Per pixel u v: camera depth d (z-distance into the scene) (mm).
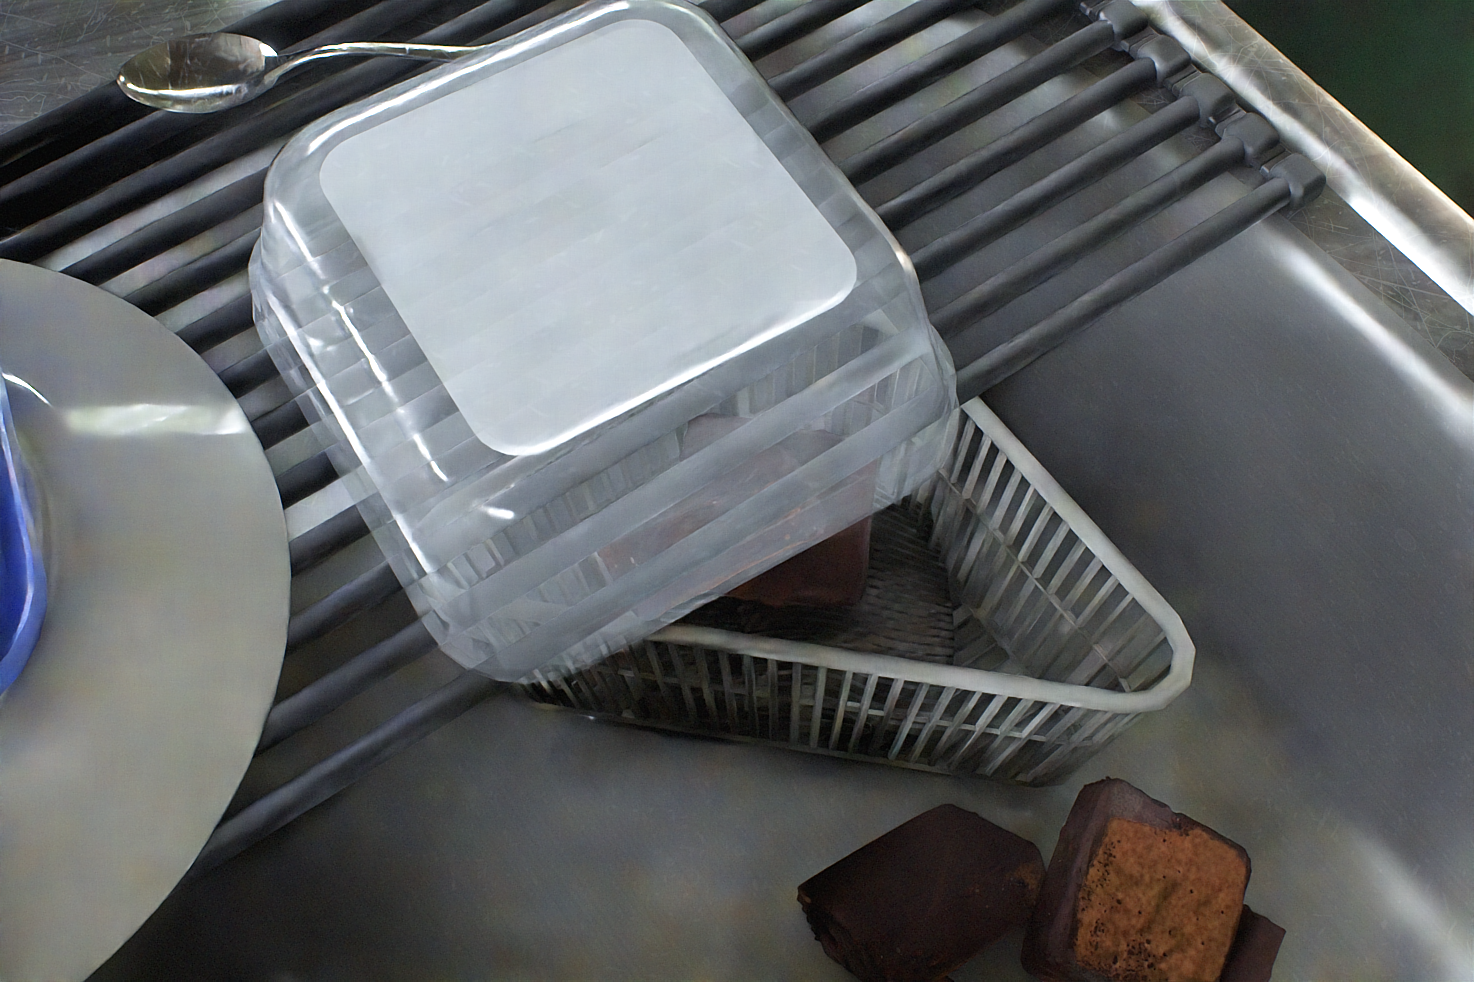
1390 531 524
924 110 577
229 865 603
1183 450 591
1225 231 493
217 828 407
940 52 526
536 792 616
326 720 629
